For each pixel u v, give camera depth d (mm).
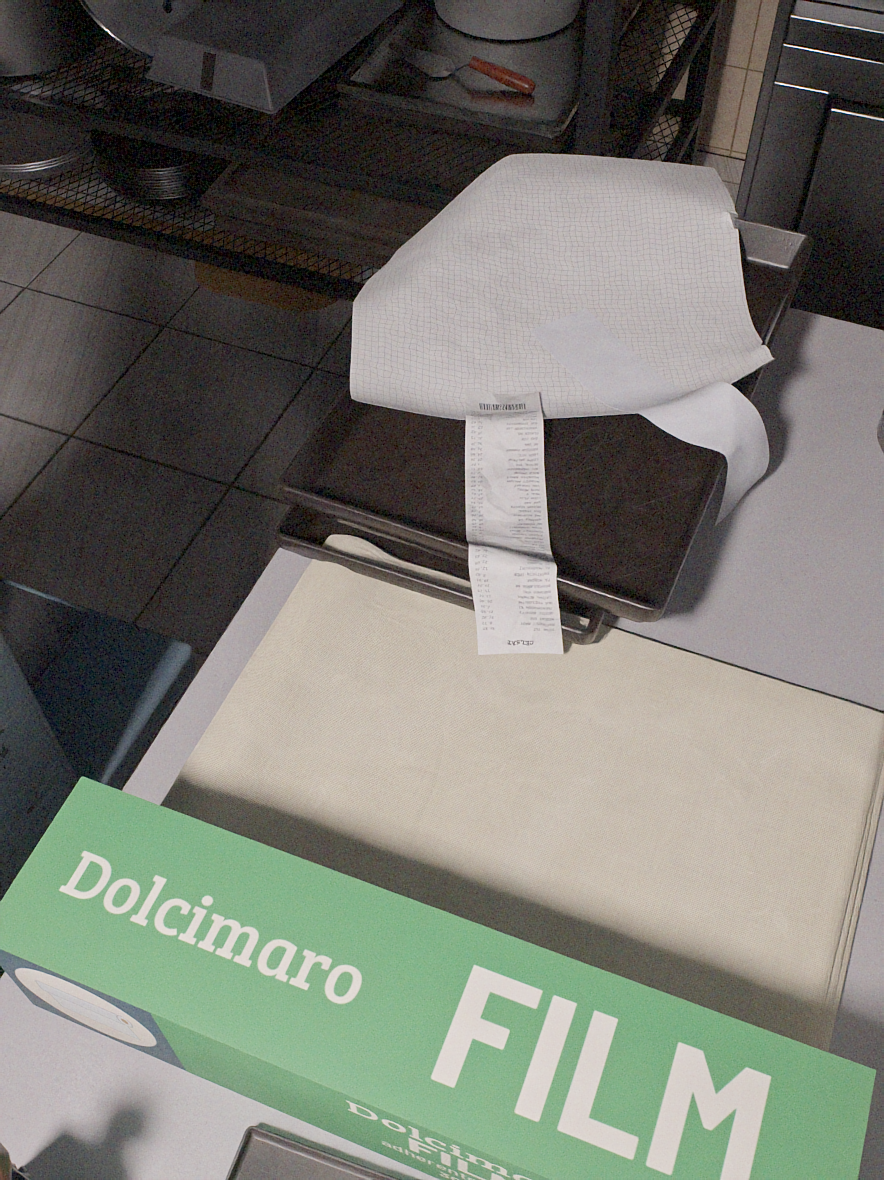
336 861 675
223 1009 537
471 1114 508
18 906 569
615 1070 519
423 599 793
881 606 794
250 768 705
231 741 709
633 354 905
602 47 1582
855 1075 516
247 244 2532
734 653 771
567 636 753
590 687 750
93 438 2187
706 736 726
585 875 671
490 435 839
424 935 558
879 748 718
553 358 903
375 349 866
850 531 835
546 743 724
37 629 920
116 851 586
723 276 951
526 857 678
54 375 2296
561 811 696
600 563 778
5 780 720
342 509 772
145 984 545
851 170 1797
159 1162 585
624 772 712
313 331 2368
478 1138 502
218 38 1951
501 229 964
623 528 797
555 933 650
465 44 2108
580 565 778
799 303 2007
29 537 2039
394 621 782
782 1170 493
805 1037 611
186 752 730
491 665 761
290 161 1935
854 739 721
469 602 767
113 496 2096
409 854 679
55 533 2044
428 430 857
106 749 858
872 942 650
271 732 720
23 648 909
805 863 671
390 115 1979
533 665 761
